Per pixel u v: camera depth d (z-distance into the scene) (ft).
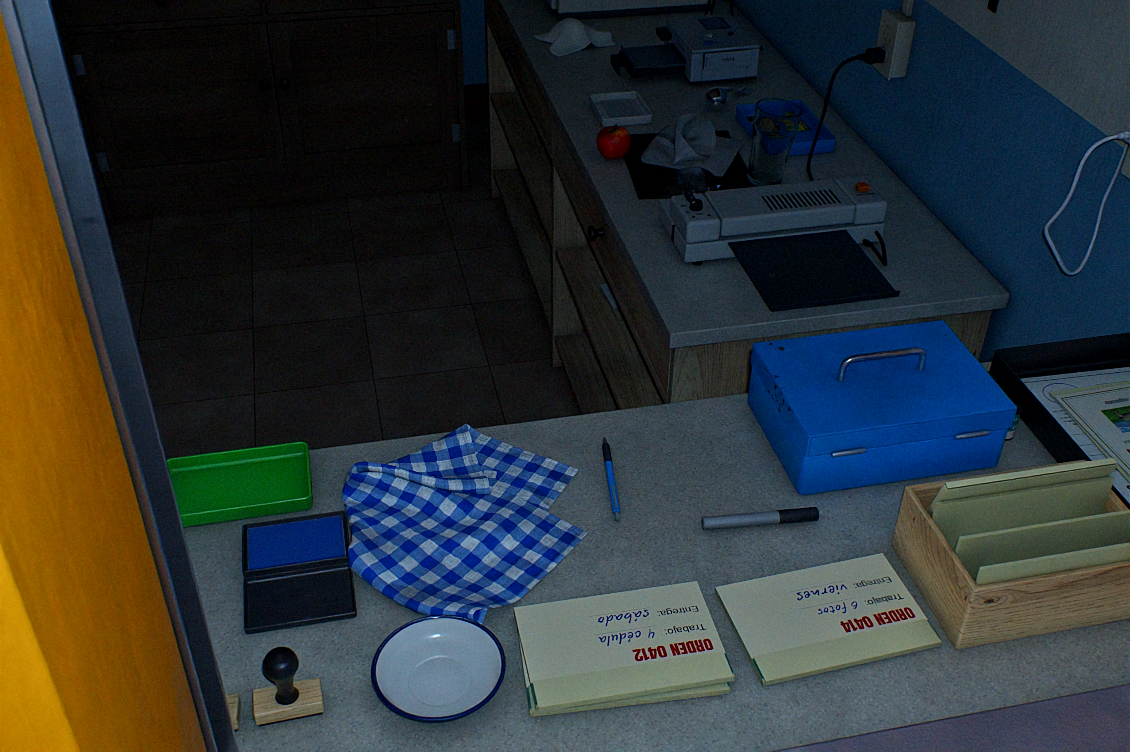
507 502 4.316
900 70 7.411
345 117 11.940
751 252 6.635
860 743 3.447
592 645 3.743
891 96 7.665
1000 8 6.345
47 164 1.941
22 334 1.669
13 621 1.515
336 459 4.521
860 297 6.250
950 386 4.456
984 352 6.926
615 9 9.905
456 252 11.669
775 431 4.539
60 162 2.211
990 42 6.476
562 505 4.334
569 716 3.588
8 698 1.586
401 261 11.518
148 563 2.403
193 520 4.196
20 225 1.732
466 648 3.761
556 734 3.536
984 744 3.451
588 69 9.034
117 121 11.454
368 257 11.569
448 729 3.544
